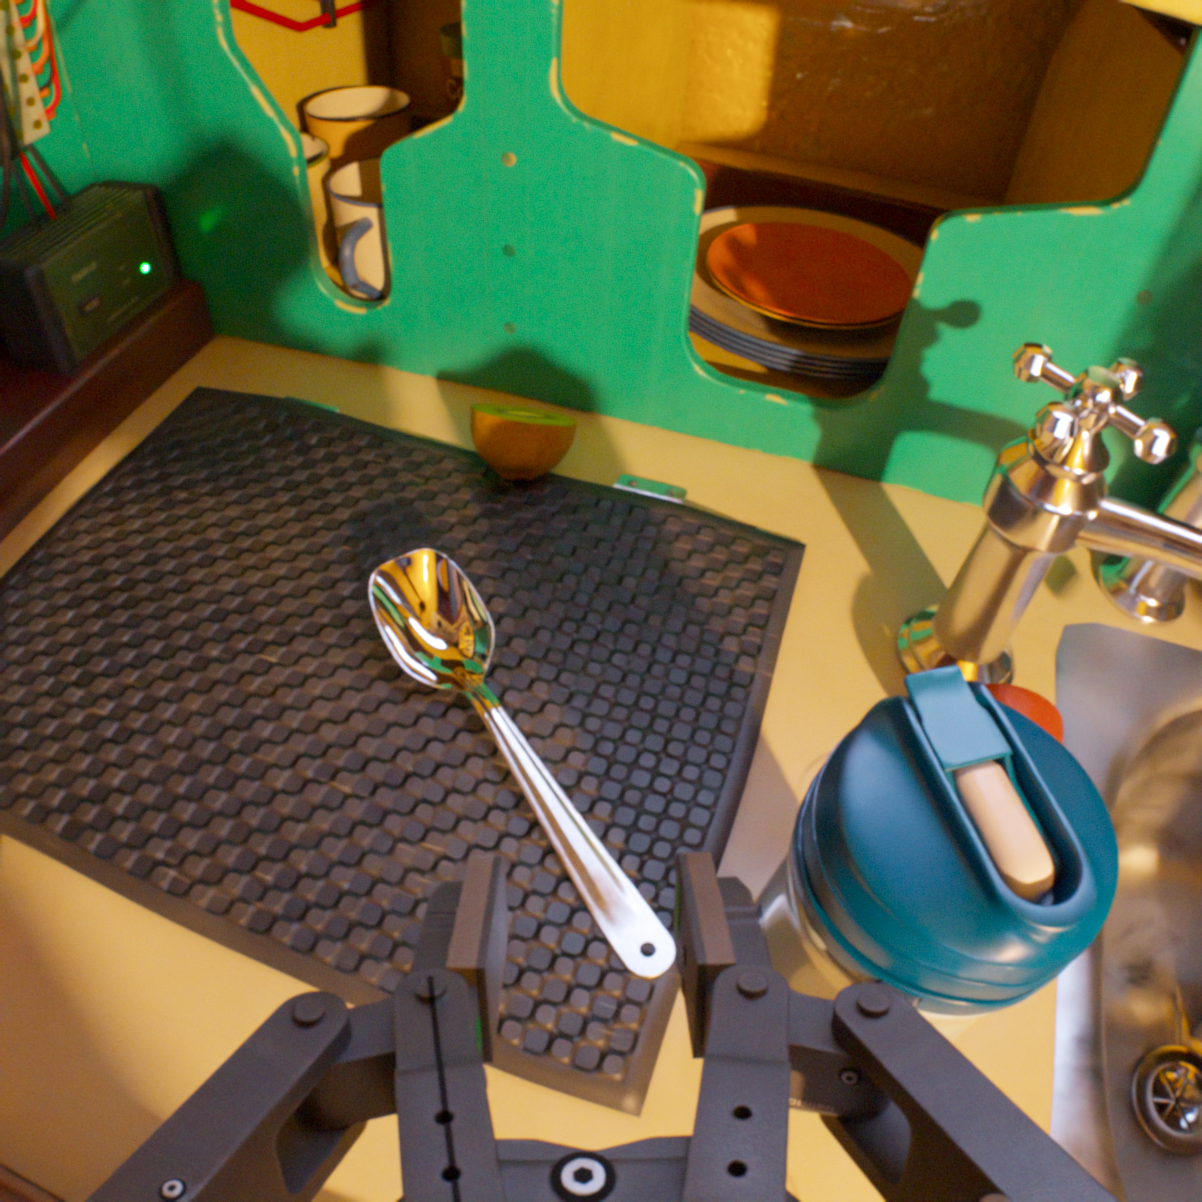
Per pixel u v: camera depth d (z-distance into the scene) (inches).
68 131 18.66
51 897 12.44
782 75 29.44
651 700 15.54
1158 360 15.78
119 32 16.96
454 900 6.49
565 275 18.64
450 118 16.72
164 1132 4.06
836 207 25.71
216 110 17.89
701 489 19.57
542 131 16.41
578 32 18.12
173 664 15.43
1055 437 11.44
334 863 13.14
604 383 20.42
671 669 16.02
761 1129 4.00
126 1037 11.18
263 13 23.52
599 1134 10.88
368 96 26.01
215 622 16.14
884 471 19.80
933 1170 4.20
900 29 27.31
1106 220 14.29
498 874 6.56
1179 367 15.71
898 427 18.85
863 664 16.49
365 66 30.37
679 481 19.71
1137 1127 15.78
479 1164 3.81
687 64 29.42
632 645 16.34
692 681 15.86
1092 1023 11.94
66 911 12.32
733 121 30.91
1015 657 16.79
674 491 19.32
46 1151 9.99
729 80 29.98
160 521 17.85
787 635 16.87
